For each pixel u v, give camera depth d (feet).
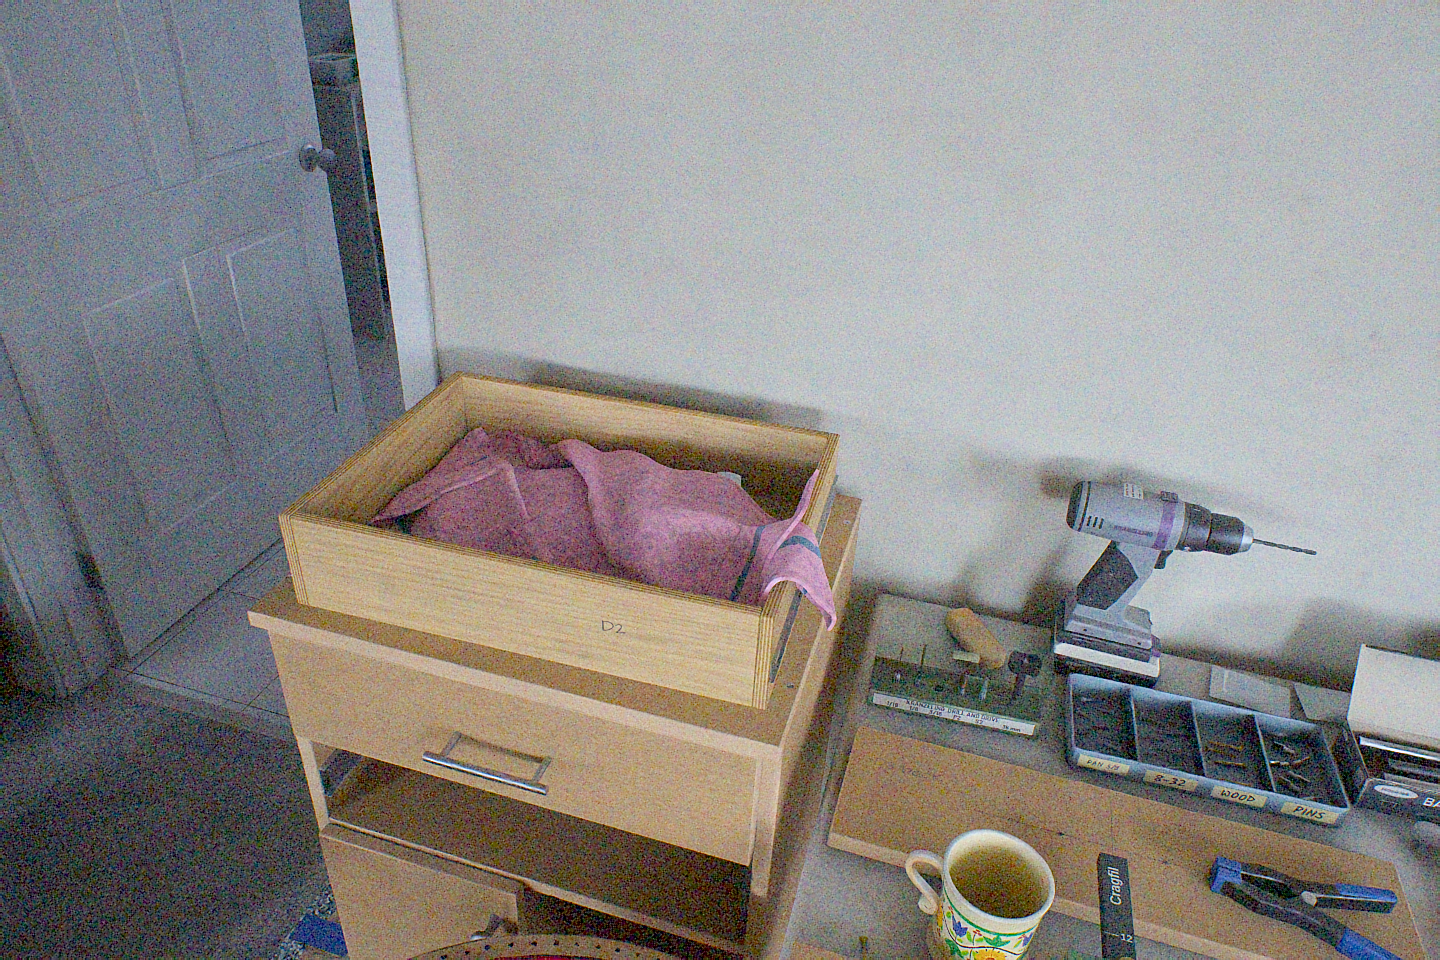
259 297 7.658
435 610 3.122
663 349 4.068
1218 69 3.015
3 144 5.484
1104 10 3.027
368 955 4.152
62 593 6.521
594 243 3.924
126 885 5.550
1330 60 2.921
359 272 11.847
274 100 7.446
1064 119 3.208
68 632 6.668
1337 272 3.192
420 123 3.891
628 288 3.978
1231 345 3.400
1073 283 3.454
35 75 5.597
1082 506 3.502
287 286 7.941
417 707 3.237
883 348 3.782
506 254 4.067
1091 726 3.577
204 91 6.770
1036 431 3.764
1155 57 3.048
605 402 3.904
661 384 4.154
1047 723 3.599
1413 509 3.491
